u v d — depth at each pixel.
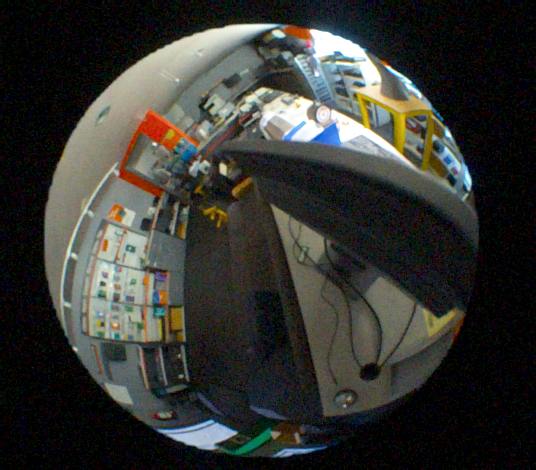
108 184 1.878
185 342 2.151
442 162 0.507
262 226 1.344
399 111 0.356
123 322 1.527
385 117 1.099
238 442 0.449
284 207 0.220
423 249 0.068
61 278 0.555
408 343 0.217
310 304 0.446
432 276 0.068
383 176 0.068
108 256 1.755
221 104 3.036
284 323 0.925
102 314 1.252
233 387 1.320
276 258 0.705
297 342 0.507
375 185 0.077
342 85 1.195
